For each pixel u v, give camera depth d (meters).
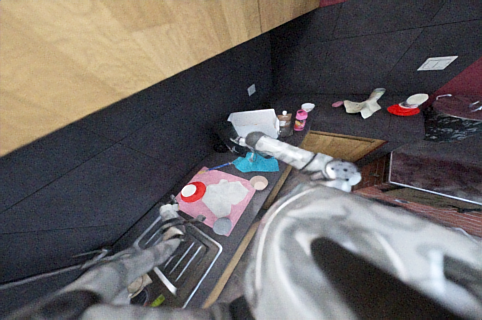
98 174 0.457
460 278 0.173
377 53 0.767
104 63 0.187
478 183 0.630
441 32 0.616
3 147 0.152
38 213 0.381
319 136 1.019
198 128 0.735
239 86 0.867
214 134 0.868
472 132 0.693
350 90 1.014
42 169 0.353
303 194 0.211
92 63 0.178
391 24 0.653
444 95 0.776
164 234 0.317
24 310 0.105
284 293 0.131
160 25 0.218
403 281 0.057
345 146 1.001
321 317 0.115
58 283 0.499
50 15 0.142
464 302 0.132
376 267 0.074
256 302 0.144
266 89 1.189
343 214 0.164
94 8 0.162
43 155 0.345
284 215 0.186
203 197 0.662
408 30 0.649
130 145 0.499
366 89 0.963
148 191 0.647
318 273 0.146
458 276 0.175
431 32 0.627
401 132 0.704
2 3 0.122
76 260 0.516
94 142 0.414
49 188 0.378
